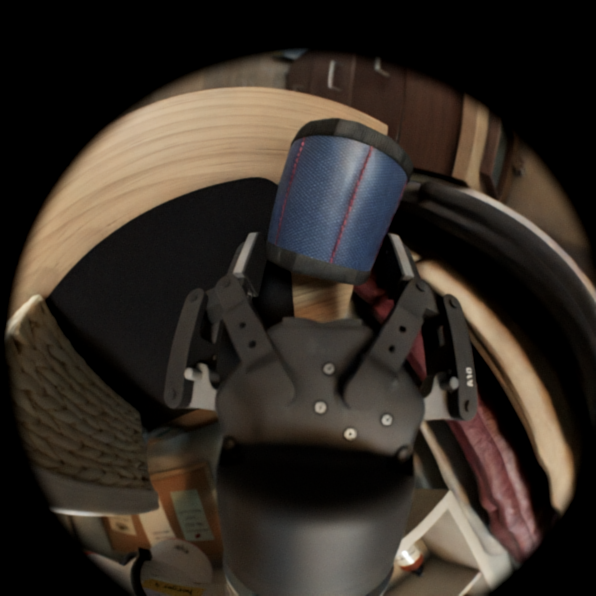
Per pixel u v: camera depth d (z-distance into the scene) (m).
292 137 0.058
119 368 0.111
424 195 0.097
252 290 0.089
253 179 0.074
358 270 0.087
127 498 0.060
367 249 0.079
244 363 0.054
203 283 0.115
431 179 0.155
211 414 0.280
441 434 0.209
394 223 0.321
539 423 0.051
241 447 0.052
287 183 0.062
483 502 0.083
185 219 0.073
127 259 0.065
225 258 0.110
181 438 0.281
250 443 0.052
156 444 0.257
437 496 0.137
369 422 0.052
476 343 0.120
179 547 0.066
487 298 0.123
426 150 0.112
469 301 0.124
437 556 0.111
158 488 0.193
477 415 0.130
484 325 0.109
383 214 0.066
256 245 0.084
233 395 0.057
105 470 0.056
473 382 0.051
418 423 0.050
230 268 0.081
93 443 0.056
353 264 0.083
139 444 0.131
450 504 0.116
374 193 0.056
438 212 0.095
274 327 0.065
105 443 0.073
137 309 0.093
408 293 0.064
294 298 0.182
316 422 0.053
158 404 0.180
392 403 0.053
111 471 0.063
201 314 0.071
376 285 0.282
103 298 0.066
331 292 0.201
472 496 0.128
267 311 0.171
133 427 0.137
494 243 0.067
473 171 0.081
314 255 0.078
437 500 0.129
